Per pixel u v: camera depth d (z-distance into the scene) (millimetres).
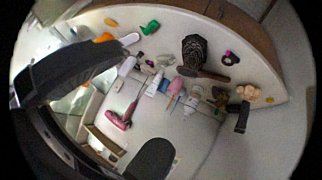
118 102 624
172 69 421
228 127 464
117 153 424
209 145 519
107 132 552
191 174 448
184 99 610
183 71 347
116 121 494
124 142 535
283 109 106
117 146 508
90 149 461
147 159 67
